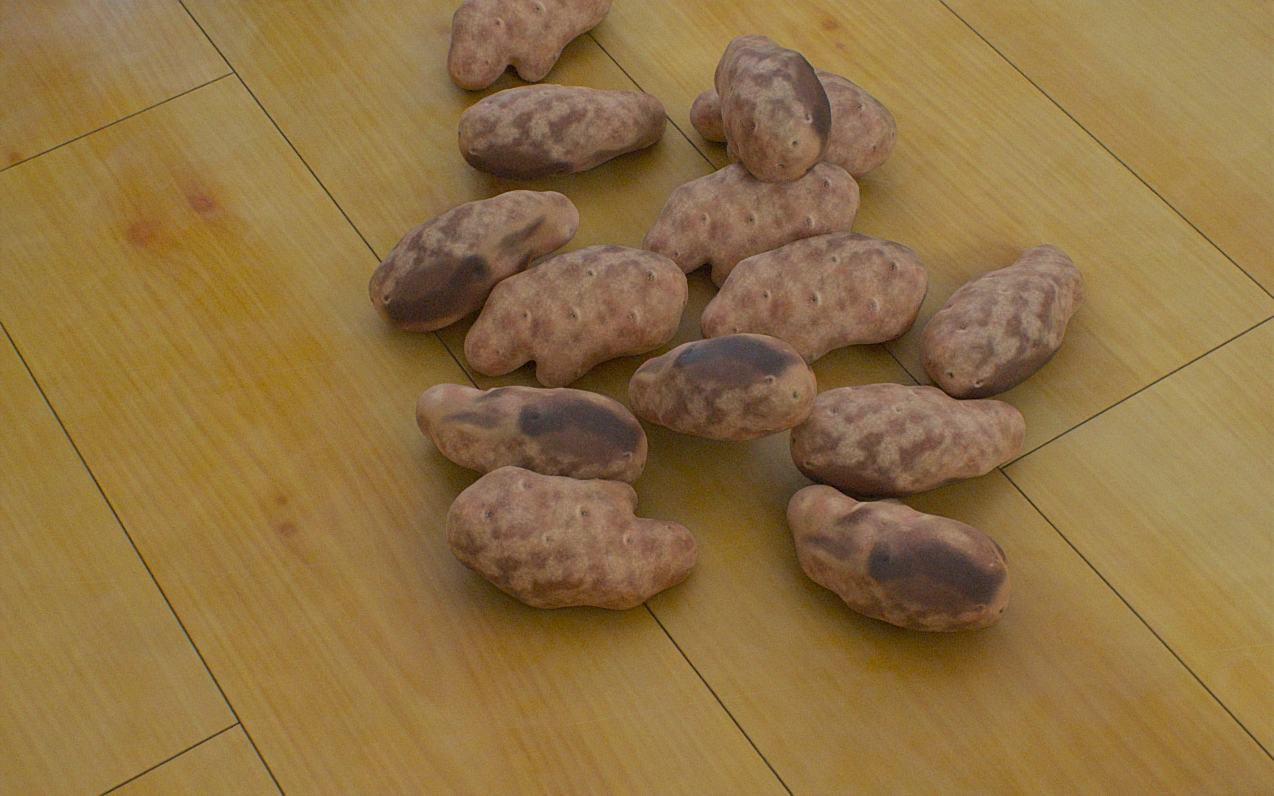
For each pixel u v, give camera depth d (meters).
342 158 1.215
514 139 1.160
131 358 1.126
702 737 0.975
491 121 1.163
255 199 1.197
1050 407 1.089
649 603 1.021
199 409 1.103
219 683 1.000
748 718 0.981
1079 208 1.175
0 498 1.071
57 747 0.981
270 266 1.165
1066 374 1.102
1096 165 1.196
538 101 1.164
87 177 1.211
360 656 1.007
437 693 0.993
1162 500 1.051
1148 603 1.014
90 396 1.111
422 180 1.203
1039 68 1.246
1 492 1.073
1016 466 1.066
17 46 1.282
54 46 1.281
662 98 1.239
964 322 1.063
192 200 1.198
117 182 1.208
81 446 1.090
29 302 1.153
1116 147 1.204
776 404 0.997
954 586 0.965
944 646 1.002
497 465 1.029
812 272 1.089
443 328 1.133
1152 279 1.142
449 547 1.006
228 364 1.122
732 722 0.980
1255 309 1.126
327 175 1.207
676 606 1.020
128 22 1.293
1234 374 1.099
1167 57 1.249
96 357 1.127
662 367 1.038
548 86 1.183
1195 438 1.074
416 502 1.062
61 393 1.112
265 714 0.989
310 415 1.099
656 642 1.008
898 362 1.112
